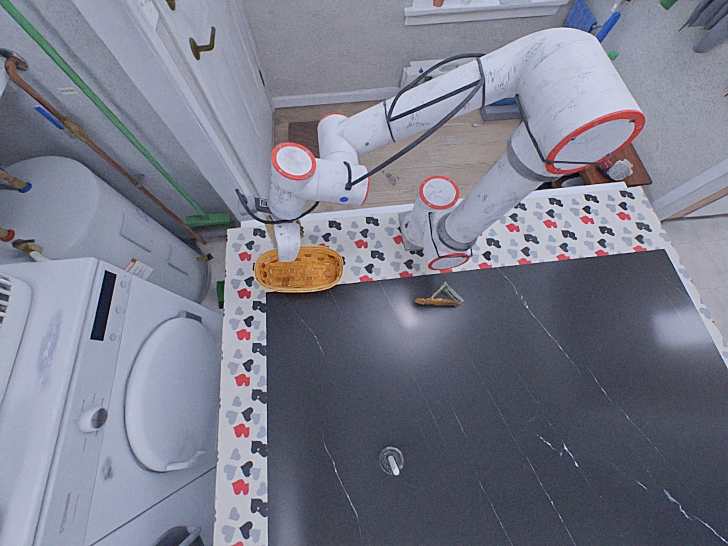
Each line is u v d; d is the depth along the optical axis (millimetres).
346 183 525
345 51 1897
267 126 2006
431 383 848
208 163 1164
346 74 2042
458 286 949
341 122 566
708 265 1735
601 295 931
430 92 500
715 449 780
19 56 804
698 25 1094
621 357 865
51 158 1071
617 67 1541
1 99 915
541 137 426
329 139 561
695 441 787
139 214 1252
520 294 936
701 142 1214
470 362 867
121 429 775
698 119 1217
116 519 734
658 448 783
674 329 891
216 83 1181
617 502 743
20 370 638
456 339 891
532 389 839
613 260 972
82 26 756
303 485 766
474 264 976
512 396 833
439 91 495
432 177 825
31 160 1069
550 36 422
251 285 962
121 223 1115
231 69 1390
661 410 815
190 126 994
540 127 425
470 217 632
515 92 486
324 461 785
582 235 1007
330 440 802
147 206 1502
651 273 954
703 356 863
